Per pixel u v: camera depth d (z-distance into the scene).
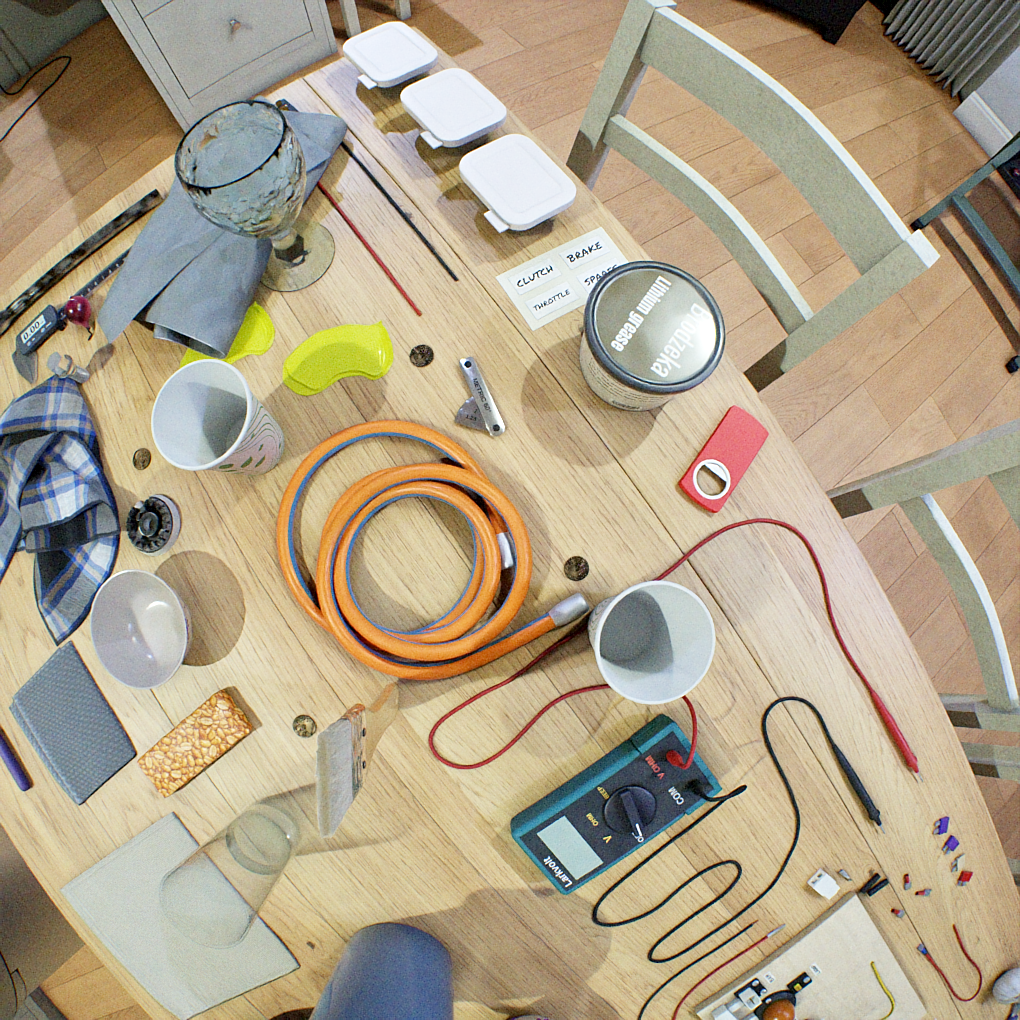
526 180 0.466
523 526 0.453
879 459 1.283
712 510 0.478
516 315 0.496
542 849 0.417
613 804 0.419
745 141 1.364
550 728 0.463
